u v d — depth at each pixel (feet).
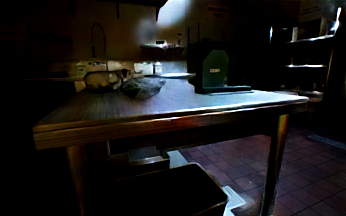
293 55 11.033
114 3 9.489
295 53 10.897
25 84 8.796
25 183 4.861
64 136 0.939
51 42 8.823
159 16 10.523
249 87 2.062
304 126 9.495
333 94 8.609
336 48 8.818
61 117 1.024
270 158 1.884
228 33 12.528
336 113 9.097
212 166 5.721
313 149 6.748
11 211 3.859
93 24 8.667
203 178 3.199
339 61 8.754
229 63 1.983
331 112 9.316
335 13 8.692
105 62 9.911
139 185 3.094
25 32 8.324
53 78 7.366
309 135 8.190
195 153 6.638
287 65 10.570
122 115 1.056
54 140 0.925
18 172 5.400
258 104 1.419
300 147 6.950
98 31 9.508
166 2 10.489
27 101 8.986
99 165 5.836
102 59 9.895
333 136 8.007
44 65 8.859
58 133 0.925
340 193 4.302
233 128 1.857
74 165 1.068
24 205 4.044
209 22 11.802
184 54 11.647
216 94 1.800
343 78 8.665
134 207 3.017
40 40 8.567
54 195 4.393
